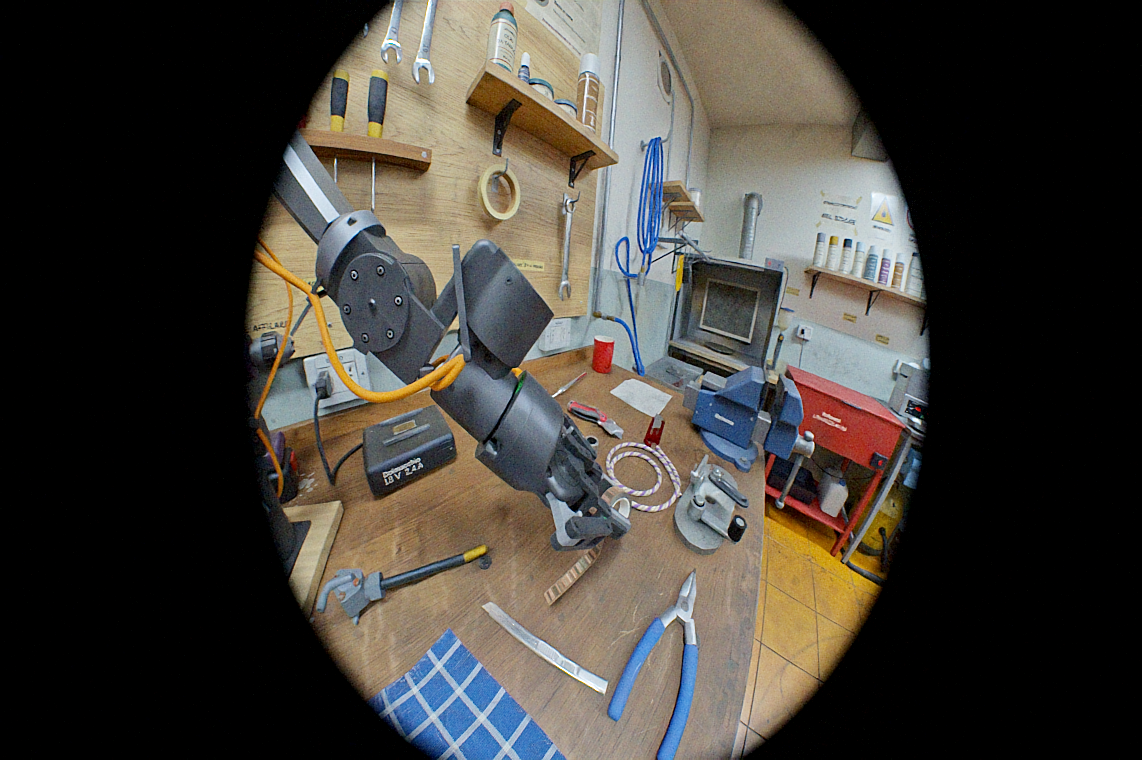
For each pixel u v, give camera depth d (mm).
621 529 204
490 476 339
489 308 137
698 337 1873
